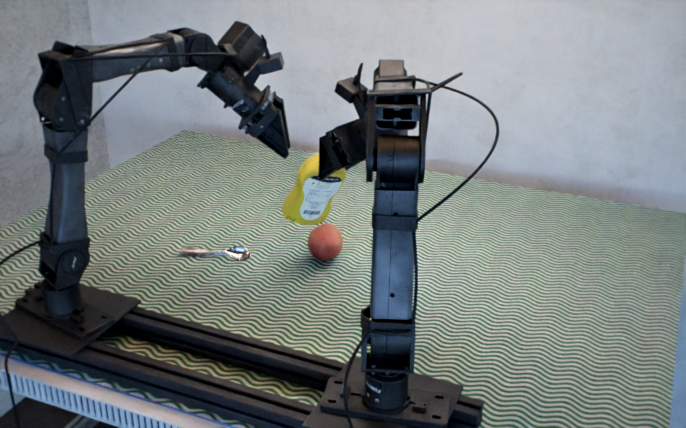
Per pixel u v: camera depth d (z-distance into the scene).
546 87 2.073
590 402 1.275
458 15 2.087
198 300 1.542
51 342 1.332
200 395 1.235
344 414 1.169
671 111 1.976
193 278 1.619
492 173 2.231
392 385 1.137
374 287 1.112
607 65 1.991
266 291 1.575
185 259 1.692
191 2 2.395
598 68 2.002
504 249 1.744
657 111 1.989
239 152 2.268
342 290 1.580
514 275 1.640
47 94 1.245
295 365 1.290
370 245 1.756
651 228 1.843
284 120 1.505
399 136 1.057
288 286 1.593
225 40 1.431
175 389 1.253
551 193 2.020
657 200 2.080
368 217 1.886
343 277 1.627
